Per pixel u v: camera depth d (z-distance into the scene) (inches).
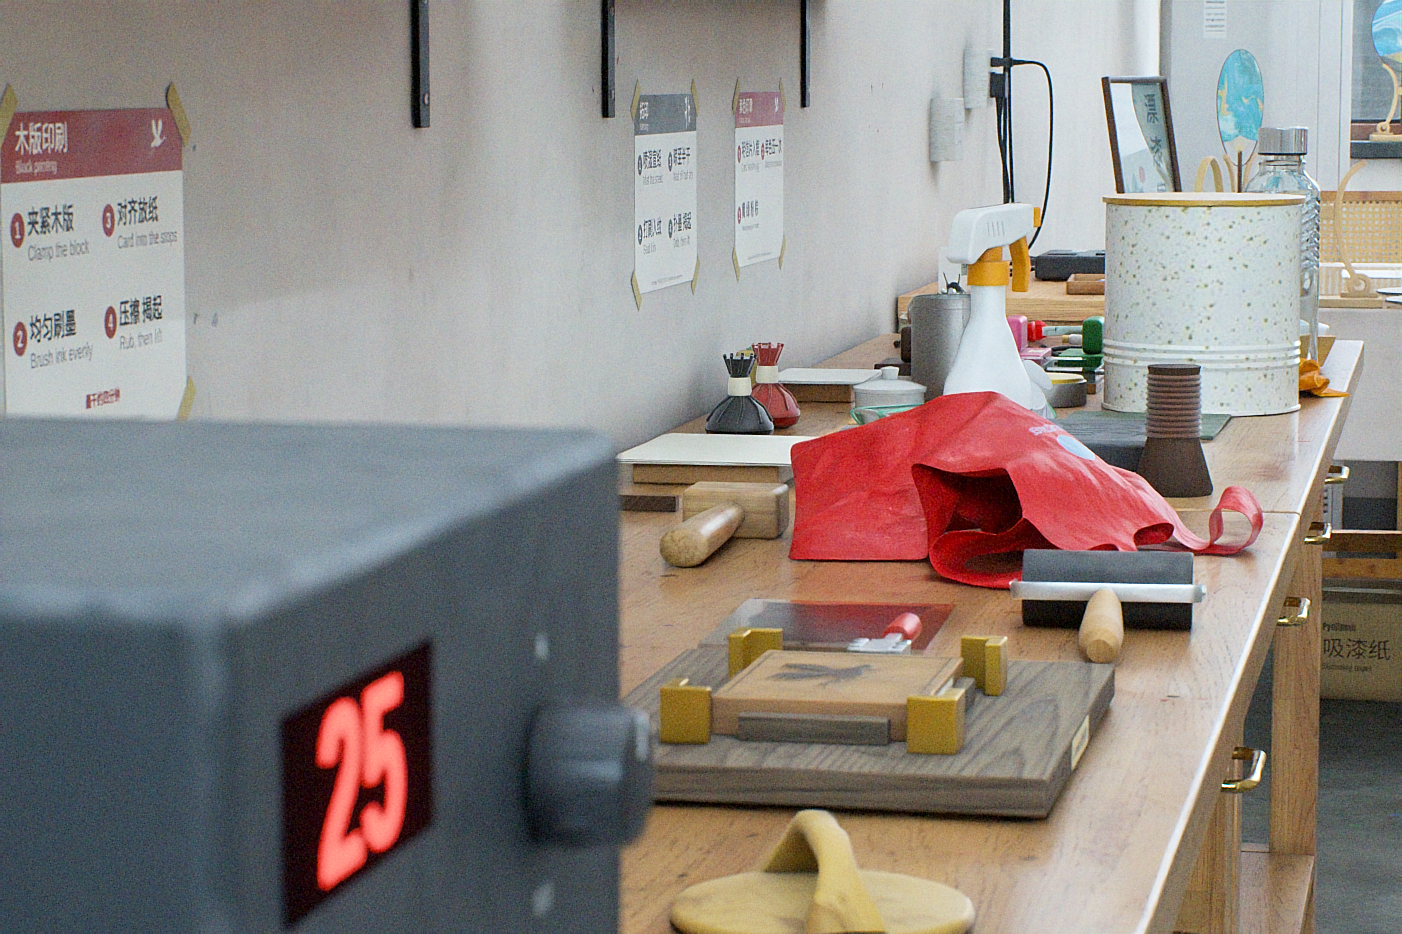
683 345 127.26
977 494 92.34
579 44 111.26
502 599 22.53
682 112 126.08
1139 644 77.43
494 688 22.40
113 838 17.71
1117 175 223.12
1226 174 302.26
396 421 92.98
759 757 60.54
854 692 62.87
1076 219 256.65
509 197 103.50
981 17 203.64
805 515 92.55
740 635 67.47
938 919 50.91
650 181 121.36
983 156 205.91
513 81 103.63
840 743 61.69
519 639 22.97
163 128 75.73
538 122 106.55
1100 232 274.01
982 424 89.93
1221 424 124.38
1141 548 92.44
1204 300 128.13
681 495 105.05
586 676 24.78
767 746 61.53
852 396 134.65
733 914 51.07
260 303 82.20
